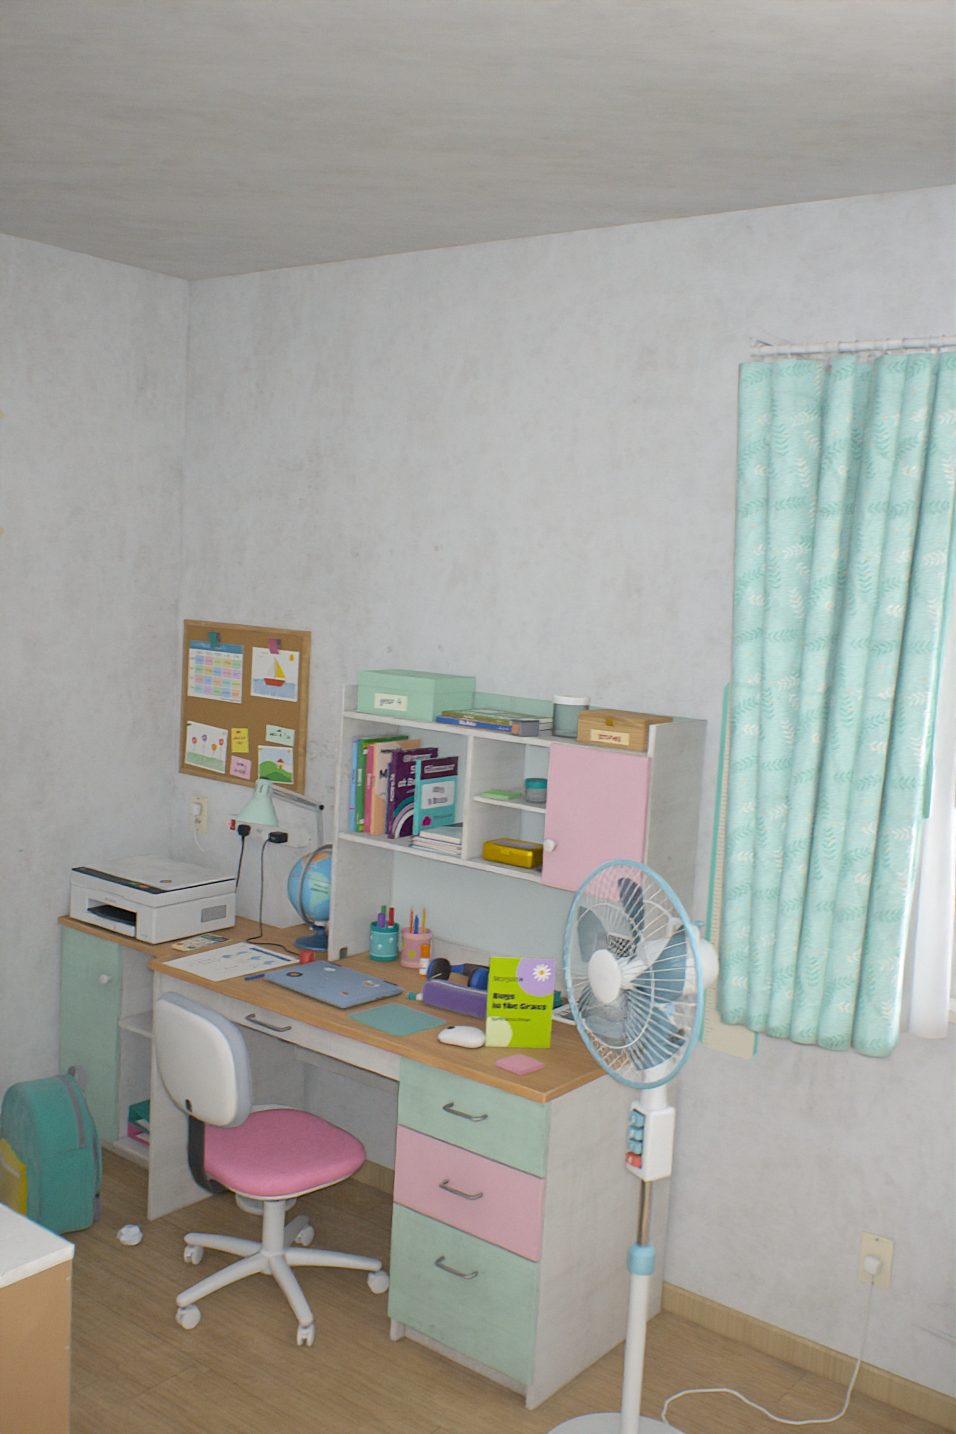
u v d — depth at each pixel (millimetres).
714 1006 3319
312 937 3883
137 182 3216
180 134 2828
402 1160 3163
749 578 2759
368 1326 3290
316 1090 4178
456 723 3470
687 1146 3386
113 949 4046
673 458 3314
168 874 4121
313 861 3823
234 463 4260
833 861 2677
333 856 3721
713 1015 3322
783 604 2713
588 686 3498
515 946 3650
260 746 4230
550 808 3250
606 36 2190
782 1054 3216
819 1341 3193
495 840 3485
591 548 3471
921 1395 3033
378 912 3880
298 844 4121
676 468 3311
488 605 3681
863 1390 3118
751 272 3164
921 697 2565
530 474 3575
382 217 3423
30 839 4108
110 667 4272
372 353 3889
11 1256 1974
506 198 3185
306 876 3799
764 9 2050
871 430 2598
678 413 3299
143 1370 3056
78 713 4196
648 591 3376
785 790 2751
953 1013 2875
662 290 3309
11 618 3975
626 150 2774
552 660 3562
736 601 2781
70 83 2548
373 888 3851
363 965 3727
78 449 4091
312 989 3422
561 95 2475
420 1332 3156
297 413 4082
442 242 3653
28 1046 4182
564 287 3481
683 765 3206
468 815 3433
